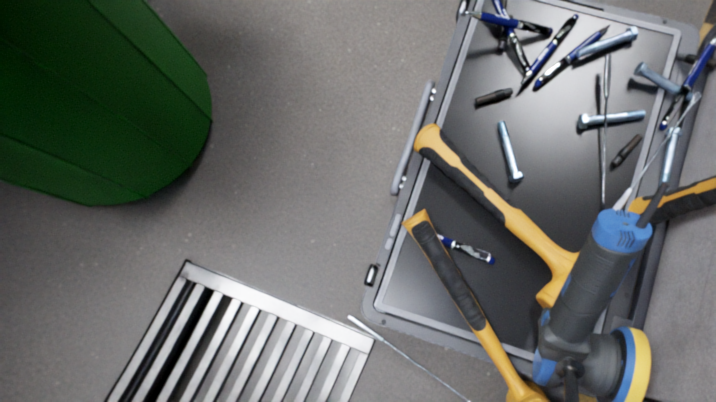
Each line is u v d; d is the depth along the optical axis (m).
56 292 0.715
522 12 0.735
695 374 0.520
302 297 0.710
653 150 0.697
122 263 0.722
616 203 0.669
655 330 0.610
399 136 0.758
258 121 0.764
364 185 0.743
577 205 0.676
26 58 0.473
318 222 0.732
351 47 0.787
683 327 0.562
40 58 0.481
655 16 0.737
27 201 0.740
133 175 0.663
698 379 0.513
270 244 0.726
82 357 0.697
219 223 0.732
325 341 0.698
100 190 0.665
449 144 0.663
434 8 0.800
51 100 0.510
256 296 0.712
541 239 0.634
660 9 0.794
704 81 0.717
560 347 0.548
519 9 0.736
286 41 0.790
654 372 0.585
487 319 0.647
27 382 0.692
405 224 0.622
